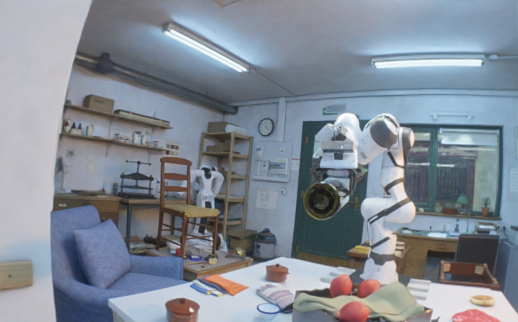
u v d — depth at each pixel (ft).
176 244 8.035
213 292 3.386
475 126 10.267
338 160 2.600
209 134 16.201
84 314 3.929
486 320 2.346
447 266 6.076
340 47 8.947
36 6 1.846
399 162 4.125
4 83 1.733
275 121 15.681
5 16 1.681
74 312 3.923
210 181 12.931
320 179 2.511
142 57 10.991
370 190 12.458
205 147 16.697
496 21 5.342
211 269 7.577
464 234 6.762
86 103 10.437
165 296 3.145
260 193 15.758
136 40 9.381
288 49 9.598
